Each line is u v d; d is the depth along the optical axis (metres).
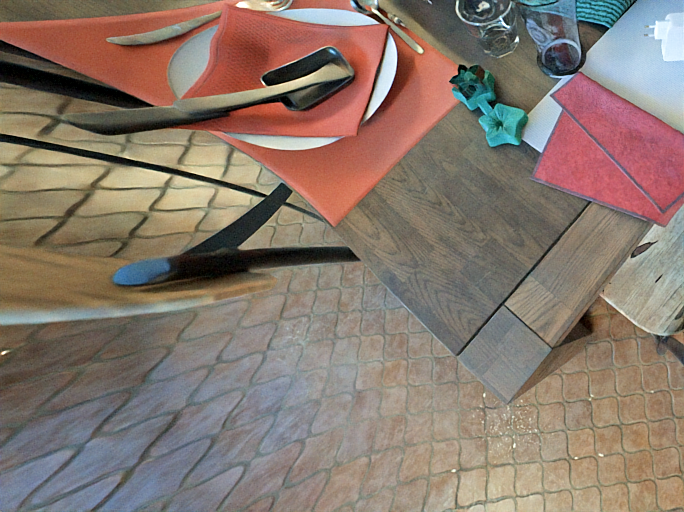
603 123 0.563
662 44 0.594
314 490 1.058
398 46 0.615
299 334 1.175
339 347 1.162
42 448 1.132
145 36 0.597
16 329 1.213
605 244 0.511
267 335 1.176
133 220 1.298
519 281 0.493
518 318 0.478
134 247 1.271
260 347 1.167
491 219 0.520
